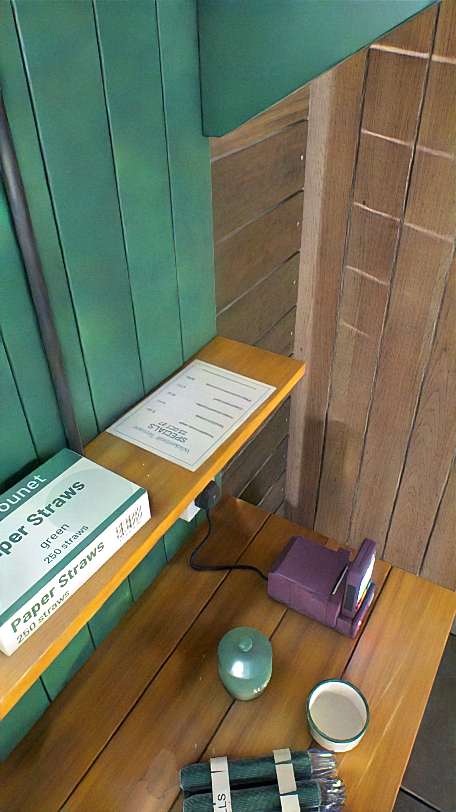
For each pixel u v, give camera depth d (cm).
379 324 145.4
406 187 124.5
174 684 90.3
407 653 94.1
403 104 115.9
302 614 99.9
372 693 88.9
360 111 121.2
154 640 96.3
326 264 144.1
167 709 87.3
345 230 136.7
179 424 78.6
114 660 93.6
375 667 92.2
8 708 50.4
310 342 159.6
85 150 60.1
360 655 93.9
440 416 150.5
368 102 119.1
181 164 74.9
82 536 57.7
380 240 133.5
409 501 171.9
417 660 93.1
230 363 90.8
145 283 76.0
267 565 108.1
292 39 64.6
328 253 142.2
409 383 150.0
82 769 80.9
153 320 80.2
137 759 81.8
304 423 177.2
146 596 103.0
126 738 84.1
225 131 74.7
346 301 146.8
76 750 82.8
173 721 85.9
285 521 116.6
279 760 75.8
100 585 58.4
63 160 58.0
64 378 65.6
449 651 188.5
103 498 61.8
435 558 179.0
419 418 154.3
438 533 172.8
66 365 67.7
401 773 80.1
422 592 103.2
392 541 184.9
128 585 97.8
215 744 83.3
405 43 110.1
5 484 65.0
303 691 89.3
